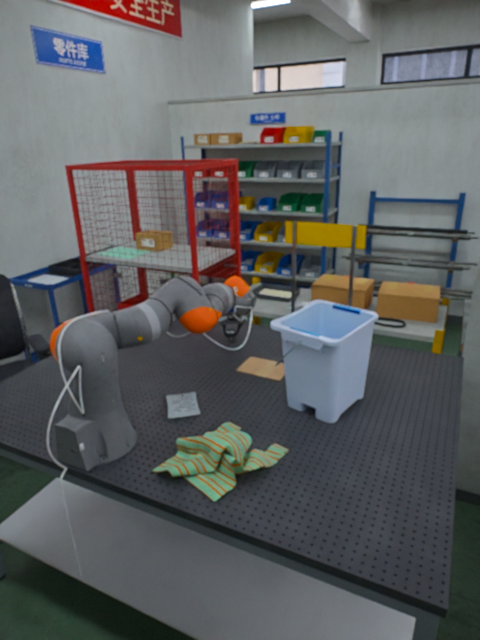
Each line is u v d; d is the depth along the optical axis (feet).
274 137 14.118
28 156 11.870
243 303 6.250
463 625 5.925
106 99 14.036
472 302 6.652
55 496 7.226
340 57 25.293
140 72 15.234
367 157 14.452
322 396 5.202
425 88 13.112
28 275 12.228
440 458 4.675
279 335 7.658
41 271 12.593
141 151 15.855
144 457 4.822
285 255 16.269
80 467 4.653
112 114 14.356
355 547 3.701
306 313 5.703
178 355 7.062
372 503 4.134
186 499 4.245
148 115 15.915
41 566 6.929
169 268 8.961
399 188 14.359
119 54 14.255
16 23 11.047
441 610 3.228
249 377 6.355
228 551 6.176
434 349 7.139
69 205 13.328
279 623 5.246
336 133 14.608
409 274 15.160
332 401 5.156
